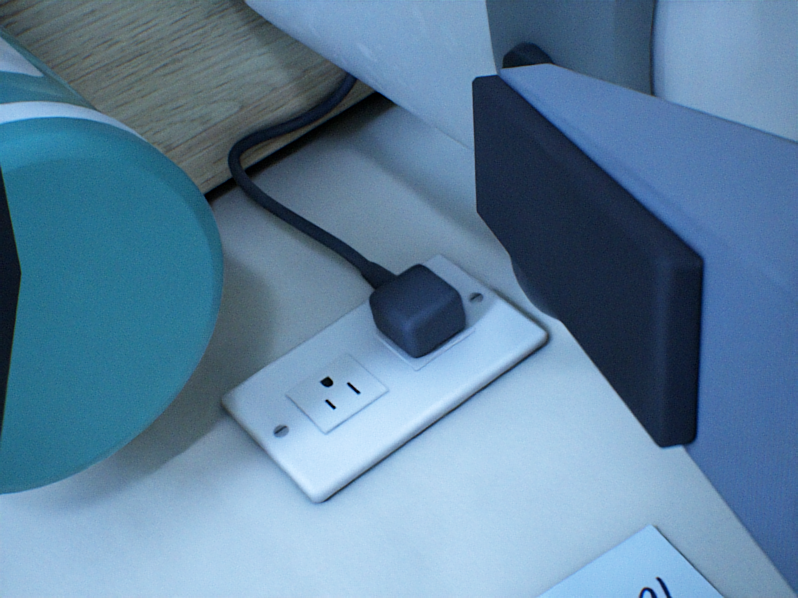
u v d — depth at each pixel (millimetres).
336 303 583
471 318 549
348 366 541
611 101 76
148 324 439
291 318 582
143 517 516
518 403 521
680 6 340
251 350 572
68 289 412
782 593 438
